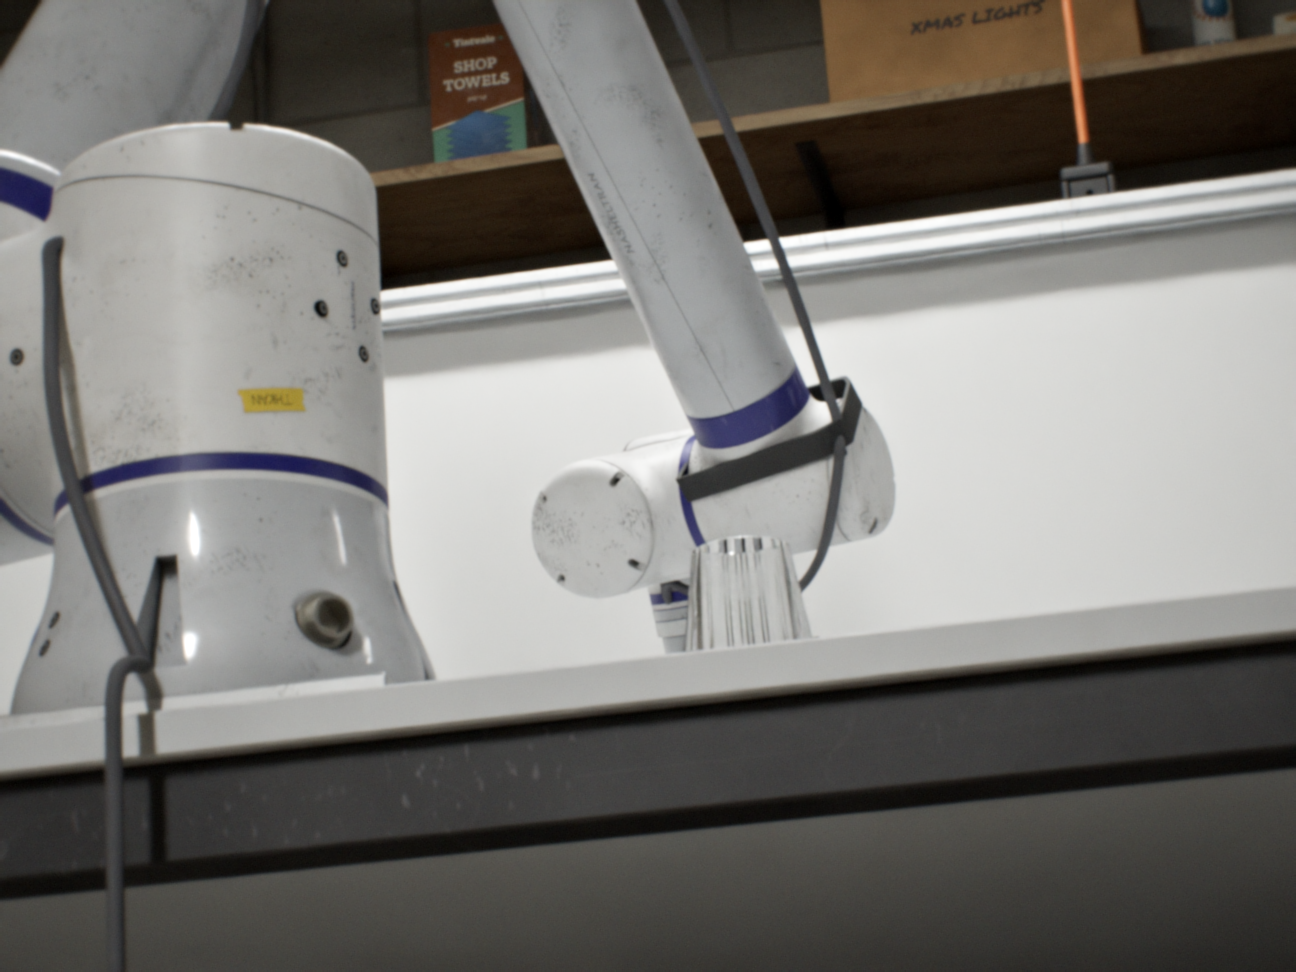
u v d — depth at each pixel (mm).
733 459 2059
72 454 1318
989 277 2634
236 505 1334
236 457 1341
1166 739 1192
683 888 1650
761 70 3734
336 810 1248
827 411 2061
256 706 1258
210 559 1320
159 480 1339
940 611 2554
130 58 1672
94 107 1636
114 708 1227
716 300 2008
